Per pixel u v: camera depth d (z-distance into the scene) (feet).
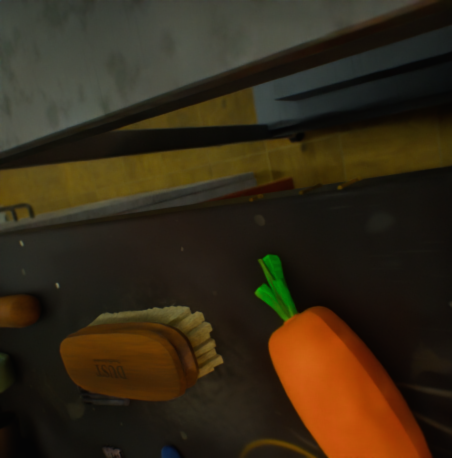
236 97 3.961
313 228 0.572
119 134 1.875
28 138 0.905
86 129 0.835
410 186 0.478
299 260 0.601
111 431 1.140
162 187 4.964
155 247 0.803
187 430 0.903
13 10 0.808
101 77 0.697
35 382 1.405
